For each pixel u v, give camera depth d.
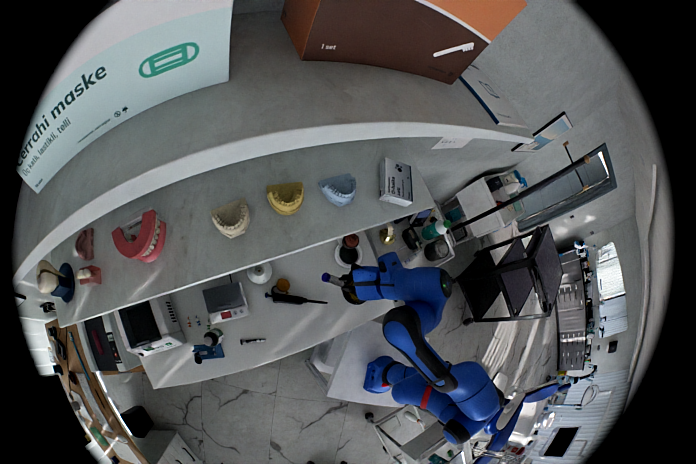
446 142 0.723
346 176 0.470
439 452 0.783
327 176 0.471
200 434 1.019
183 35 0.050
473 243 2.429
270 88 0.105
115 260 0.276
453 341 1.983
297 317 0.811
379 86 0.133
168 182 0.088
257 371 1.412
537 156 1.487
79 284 0.212
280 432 1.274
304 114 0.105
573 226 2.242
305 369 1.528
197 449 0.926
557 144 1.223
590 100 0.462
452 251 1.202
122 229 0.253
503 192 1.560
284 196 0.416
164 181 0.085
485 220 1.561
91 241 0.247
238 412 1.236
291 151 0.463
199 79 0.084
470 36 0.107
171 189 0.358
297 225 0.422
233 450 1.060
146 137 0.075
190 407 1.098
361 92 0.125
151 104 0.076
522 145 1.011
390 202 0.500
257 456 1.106
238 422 1.199
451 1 0.072
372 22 0.097
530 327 2.497
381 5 0.082
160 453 0.510
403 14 0.090
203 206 0.374
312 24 0.091
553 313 2.899
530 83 0.390
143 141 0.074
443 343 1.942
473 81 0.203
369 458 1.359
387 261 0.585
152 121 0.077
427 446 0.843
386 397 0.978
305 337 0.797
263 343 0.742
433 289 0.480
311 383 1.503
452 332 2.007
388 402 0.972
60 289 0.149
